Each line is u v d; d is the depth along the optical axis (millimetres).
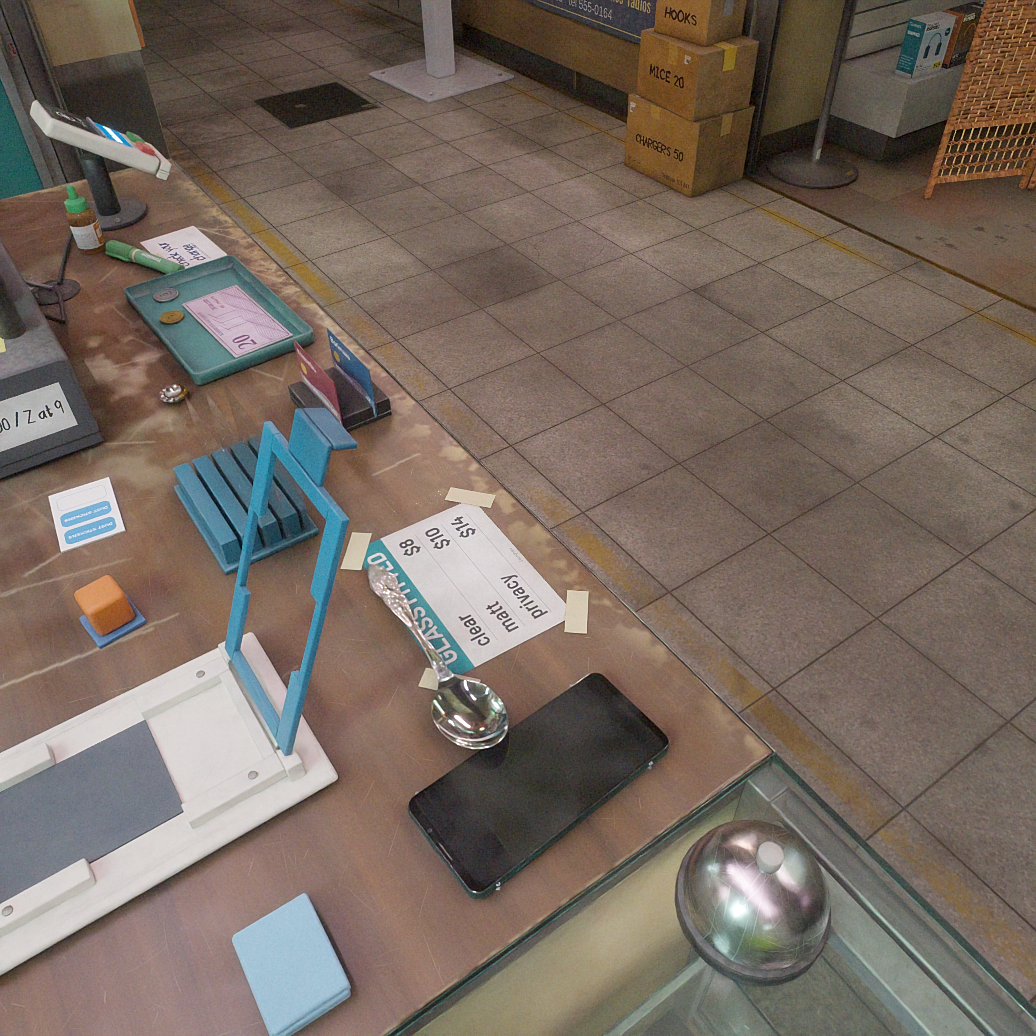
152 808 527
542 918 489
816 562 1921
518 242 3017
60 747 560
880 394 2359
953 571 1896
